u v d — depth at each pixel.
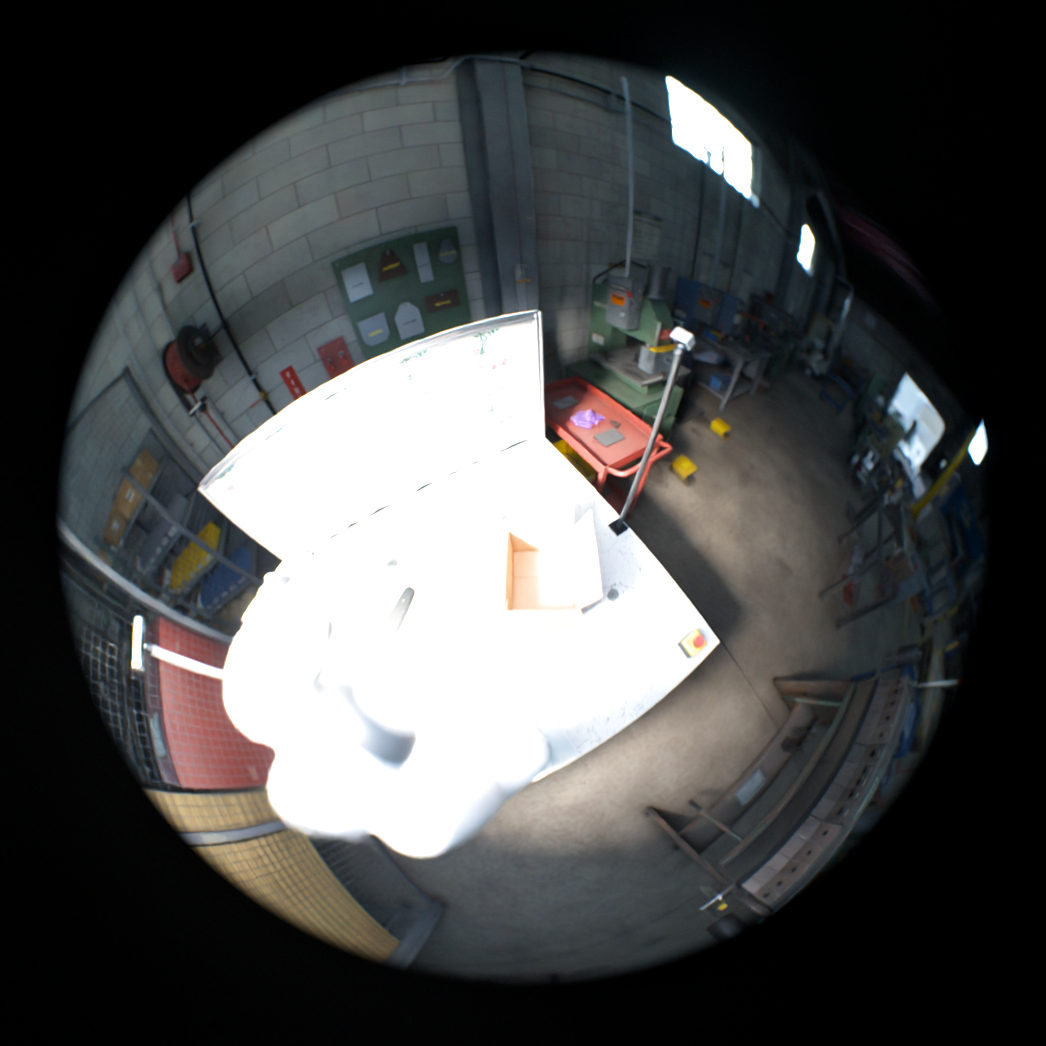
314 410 0.667
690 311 1.877
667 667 0.711
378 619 0.857
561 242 1.253
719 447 2.487
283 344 0.923
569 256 1.371
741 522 1.952
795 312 3.394
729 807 0.605
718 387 2.822
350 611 0.872
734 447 2.488
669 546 1.897
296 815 0.070
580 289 1.647
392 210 0.671
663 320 1.321
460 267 1.163
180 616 0.502
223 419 0.892
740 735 1.030
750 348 2.434
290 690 0.151
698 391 3.158
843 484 2.106
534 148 0.530
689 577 1.743
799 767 0.651
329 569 0.538
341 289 0.904
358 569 0.972
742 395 3.190
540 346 0.906
